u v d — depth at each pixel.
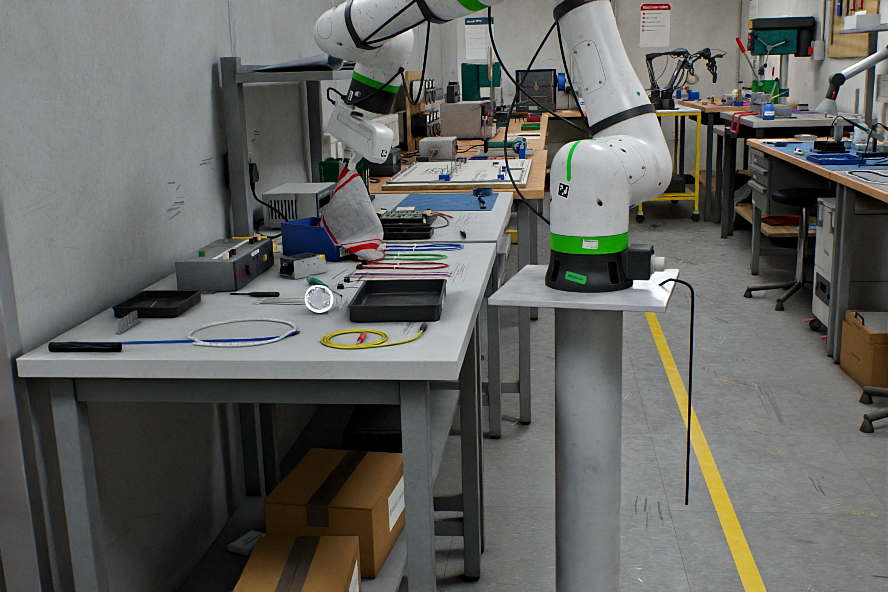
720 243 6.901
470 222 2.649
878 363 3.687
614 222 1.662
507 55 10.214
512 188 3.354
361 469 2.218
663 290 1.672
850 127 6.022
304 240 2.200
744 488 2.950
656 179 1.771
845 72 4.934
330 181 3.035
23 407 1.521
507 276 6.034
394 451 2.661
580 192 1.646
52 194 1.619
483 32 10.185
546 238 7.316
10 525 1.549
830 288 4.170
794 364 4.127
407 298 1.779
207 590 2.030
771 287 5.251
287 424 3.029
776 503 2.844
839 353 4.093
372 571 2.052
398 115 5.012
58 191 1.638
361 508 2.024
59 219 1.641
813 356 4.229
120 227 1.871
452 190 3.355
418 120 4.962
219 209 2.422
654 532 2.692
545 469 3.134
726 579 2.437
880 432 3.355
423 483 1.484
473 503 2.414
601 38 1.801
